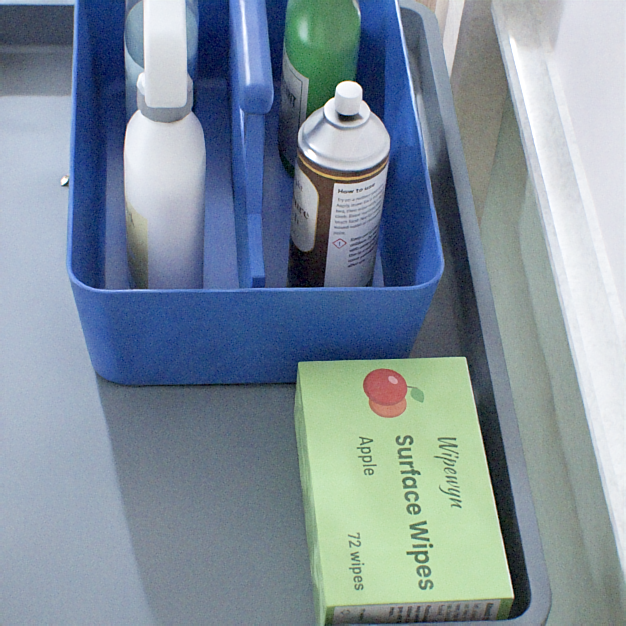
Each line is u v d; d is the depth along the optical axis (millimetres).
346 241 1112
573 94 1152
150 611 1012
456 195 1212
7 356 1139
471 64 1340
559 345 1200
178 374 1116
